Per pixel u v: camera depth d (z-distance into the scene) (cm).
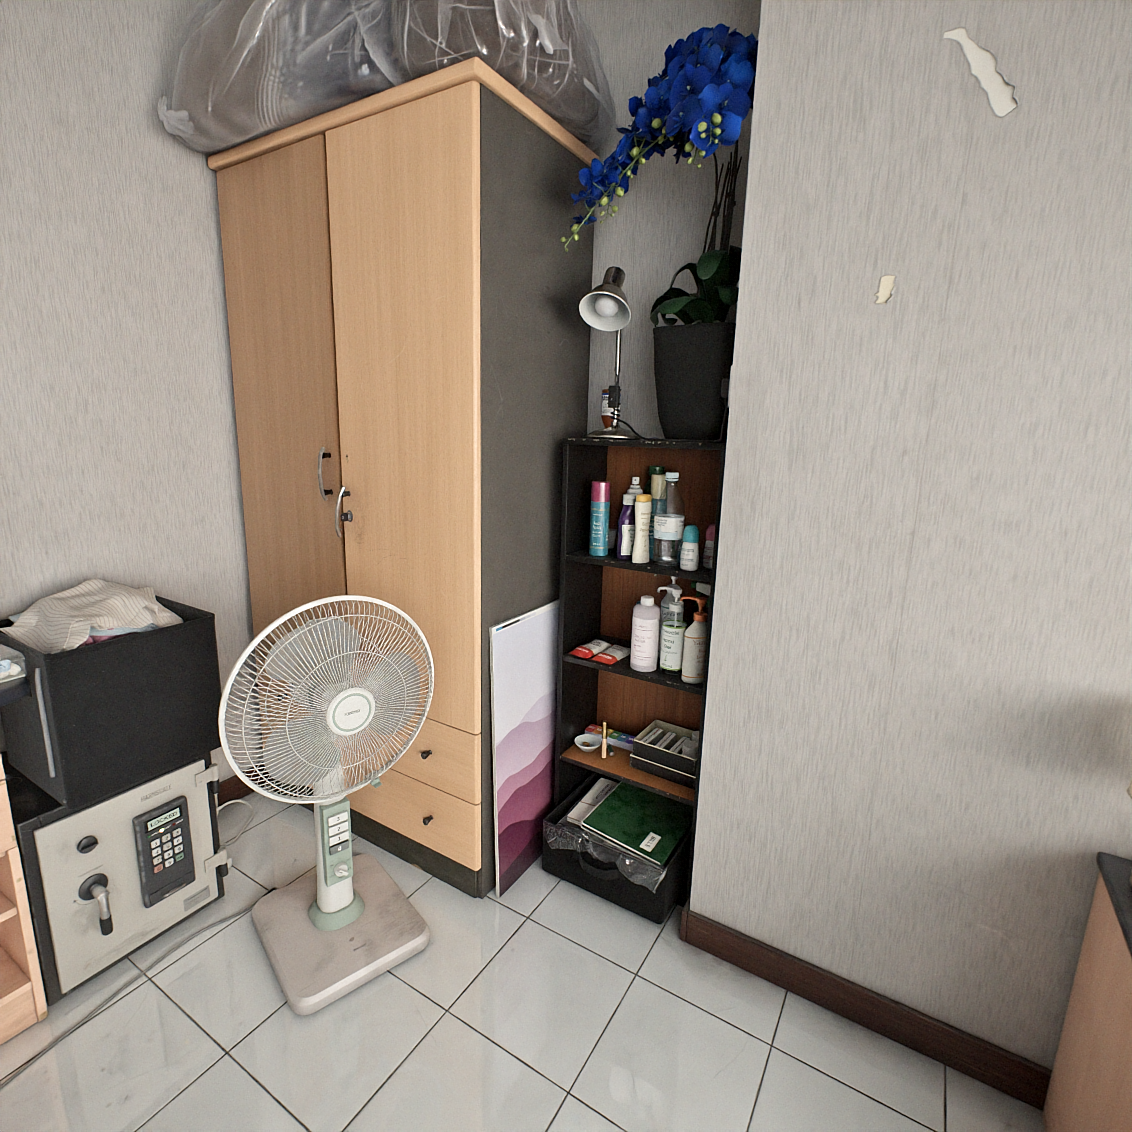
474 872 158.3
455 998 131.9
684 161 151.0
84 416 151.2
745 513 124.9
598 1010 130.0
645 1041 123.6
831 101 105.7
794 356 115.3
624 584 176.6
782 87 109.2
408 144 130.5
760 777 132.3
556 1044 122.6
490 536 142.7
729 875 140.1
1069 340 94.4
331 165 143.2
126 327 156.4
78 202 144.8
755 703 130.2
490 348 134.1
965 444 103.5
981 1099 114.3
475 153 122.8
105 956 133.9
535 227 142.2
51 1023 124.2
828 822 126.1
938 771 113.7
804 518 119.0
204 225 169.1
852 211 106.6
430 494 143.5
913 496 108.7
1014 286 96.8
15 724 132.0
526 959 142.0
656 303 143.4
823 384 113.4
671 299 133.2
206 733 145.0
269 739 117.2
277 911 148.2
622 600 177.8
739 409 122.2
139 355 159.7
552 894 162.0
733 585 128.6
